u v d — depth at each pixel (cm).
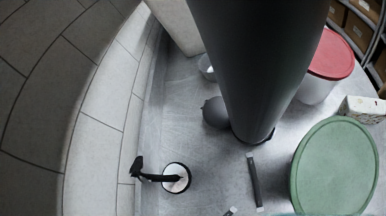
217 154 26.1
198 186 24.6
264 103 8.0
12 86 7.9
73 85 17.5
